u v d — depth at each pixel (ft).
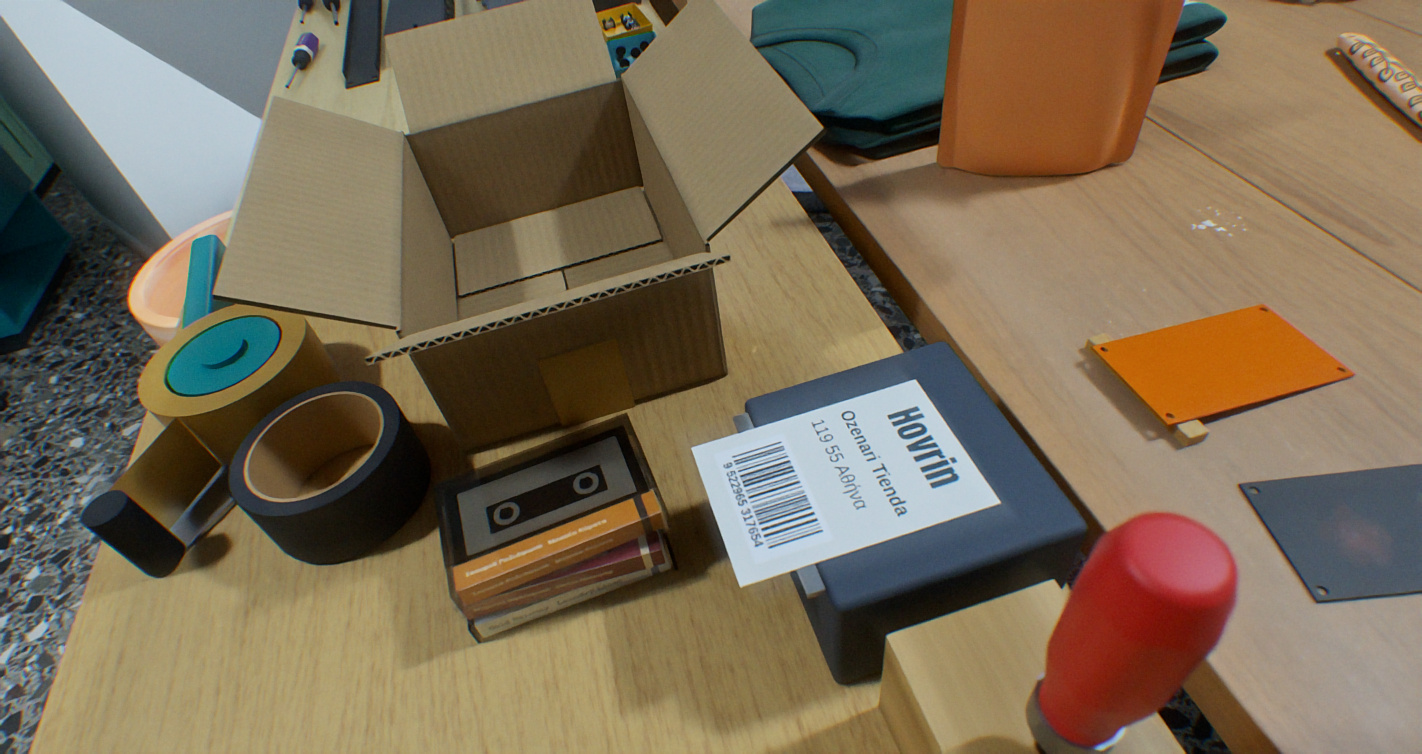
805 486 1.086
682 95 1.650
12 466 5.492
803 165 2.109
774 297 1.760
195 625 1.366
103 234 7.736
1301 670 0.996
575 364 1.460
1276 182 1.686
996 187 1.821
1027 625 0.923
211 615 1.376
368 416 1.534
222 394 1.524
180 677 1.298
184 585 1.431
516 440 1.566
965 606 1.047
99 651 1.357
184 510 1.535
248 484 1.361
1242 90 1.958
